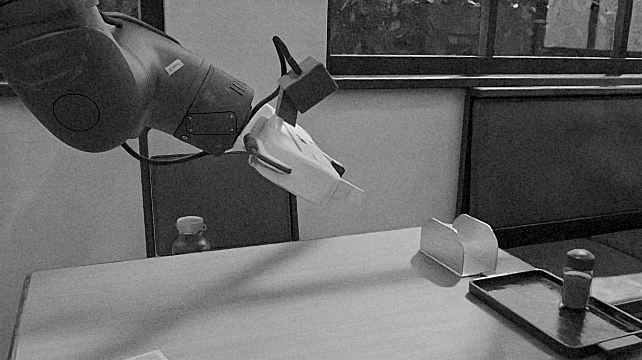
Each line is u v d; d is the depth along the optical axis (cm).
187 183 128.3
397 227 173.8
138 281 83.1
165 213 126.7
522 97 172.7
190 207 128.6
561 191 181.8
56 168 135.1
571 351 64.6
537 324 72.0
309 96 58.1
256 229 133.5
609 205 190.5
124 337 67.9
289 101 59.8
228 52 143.5
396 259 93.4
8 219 133.7
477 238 92.7
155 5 144.1
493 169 171.4
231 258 92.3
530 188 177.0
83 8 40.0
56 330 69.0
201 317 73.2
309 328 71.1
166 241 126.8
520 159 174.2
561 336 69.1
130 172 141.5
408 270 89.1
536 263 165.6
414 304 77.9
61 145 134.3
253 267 89.0
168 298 78.1
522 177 175.3
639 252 178.5
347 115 159.3
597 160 185.9
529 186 176.8
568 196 183.3
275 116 61.7
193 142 58.2
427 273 88.1
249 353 65.2
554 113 176.6
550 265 163.4
